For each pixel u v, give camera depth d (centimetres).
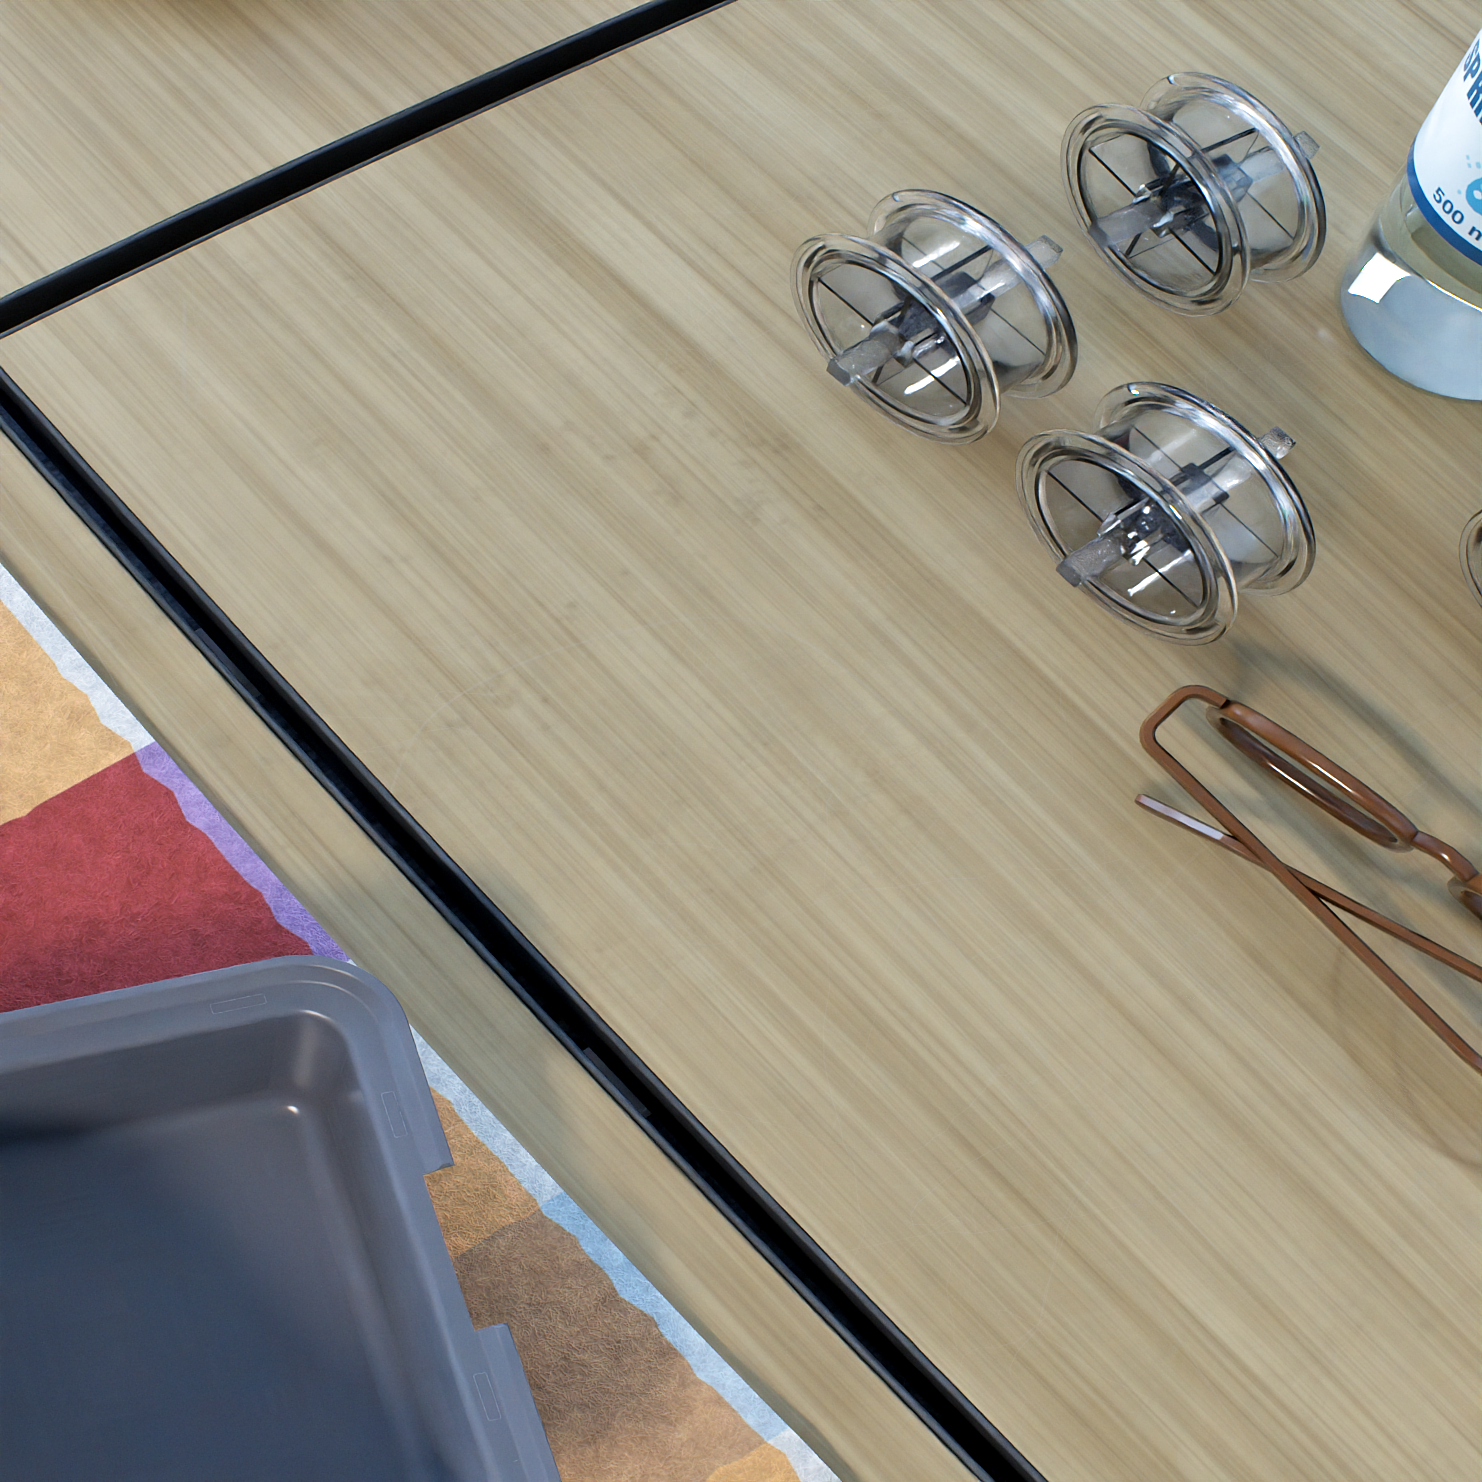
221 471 55.2
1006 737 53.9
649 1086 50.2
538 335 57.4
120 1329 46.3
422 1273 43.6
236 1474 45.3
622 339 57.5
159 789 51.4
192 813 51.2
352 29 61.1
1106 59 62.7
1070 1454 47.2
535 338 57.4
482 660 53.6
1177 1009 51.4
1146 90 62.3
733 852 52.2
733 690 53.8
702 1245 48.5
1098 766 53.7
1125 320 59.0
